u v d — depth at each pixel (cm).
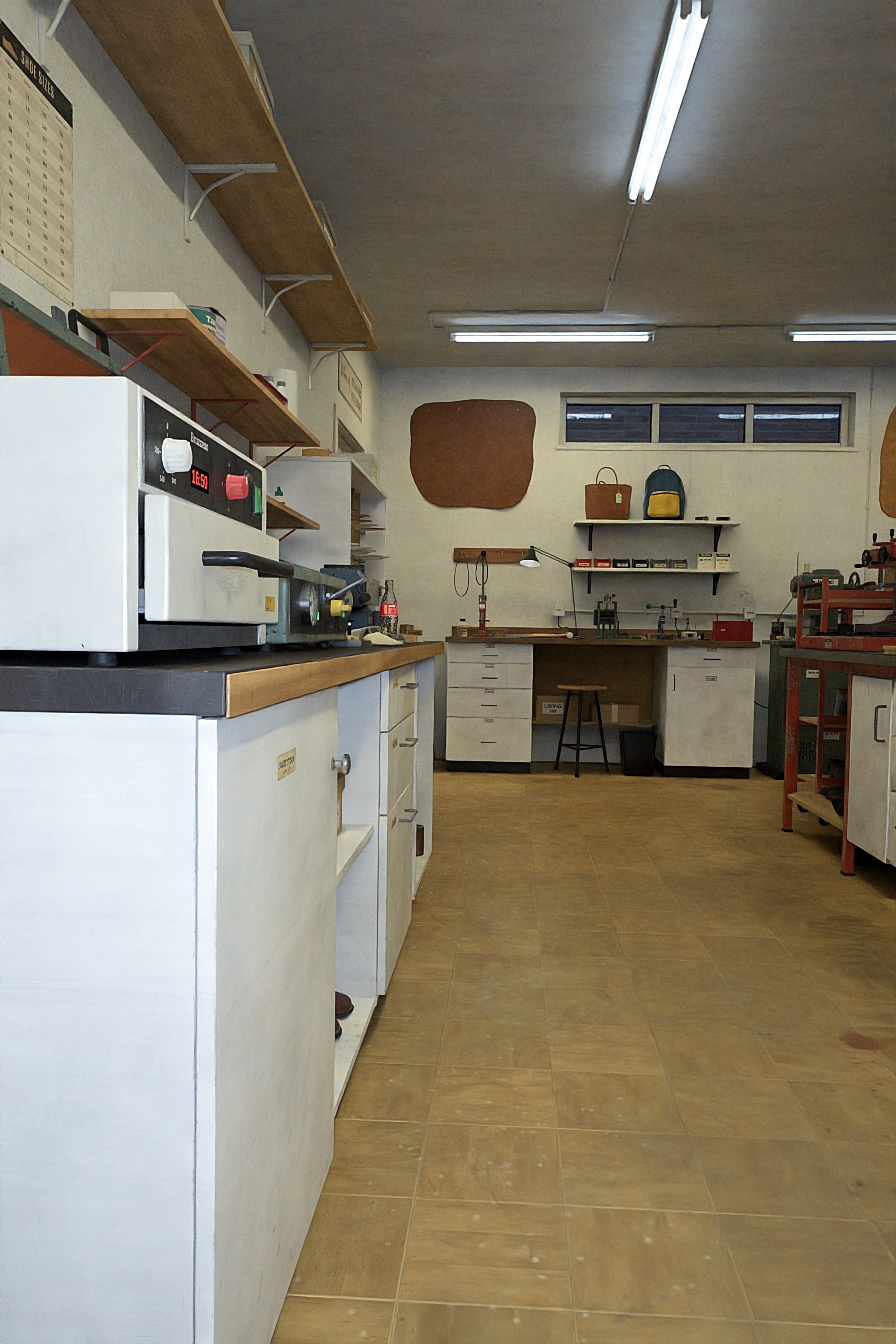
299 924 121.8
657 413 678.6
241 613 115.7
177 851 86.6
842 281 500.9
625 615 674.2
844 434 672.1
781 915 318.8
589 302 537.8
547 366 668.2
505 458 672.8
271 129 253.5
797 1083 199.3
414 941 285.8
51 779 86.9
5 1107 88.7
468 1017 230.3
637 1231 149.2
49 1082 88.3
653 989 250.4
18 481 87.8
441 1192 158.7
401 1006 236.4
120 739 86.4
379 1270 139.3
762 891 347.5
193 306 244.0
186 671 84.8
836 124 348.0
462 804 512.3
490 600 679.1
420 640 316.5
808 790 577.7
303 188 289.4
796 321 565.3
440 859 388.6
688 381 664.2
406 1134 176.6
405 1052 210.8
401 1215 152.3
